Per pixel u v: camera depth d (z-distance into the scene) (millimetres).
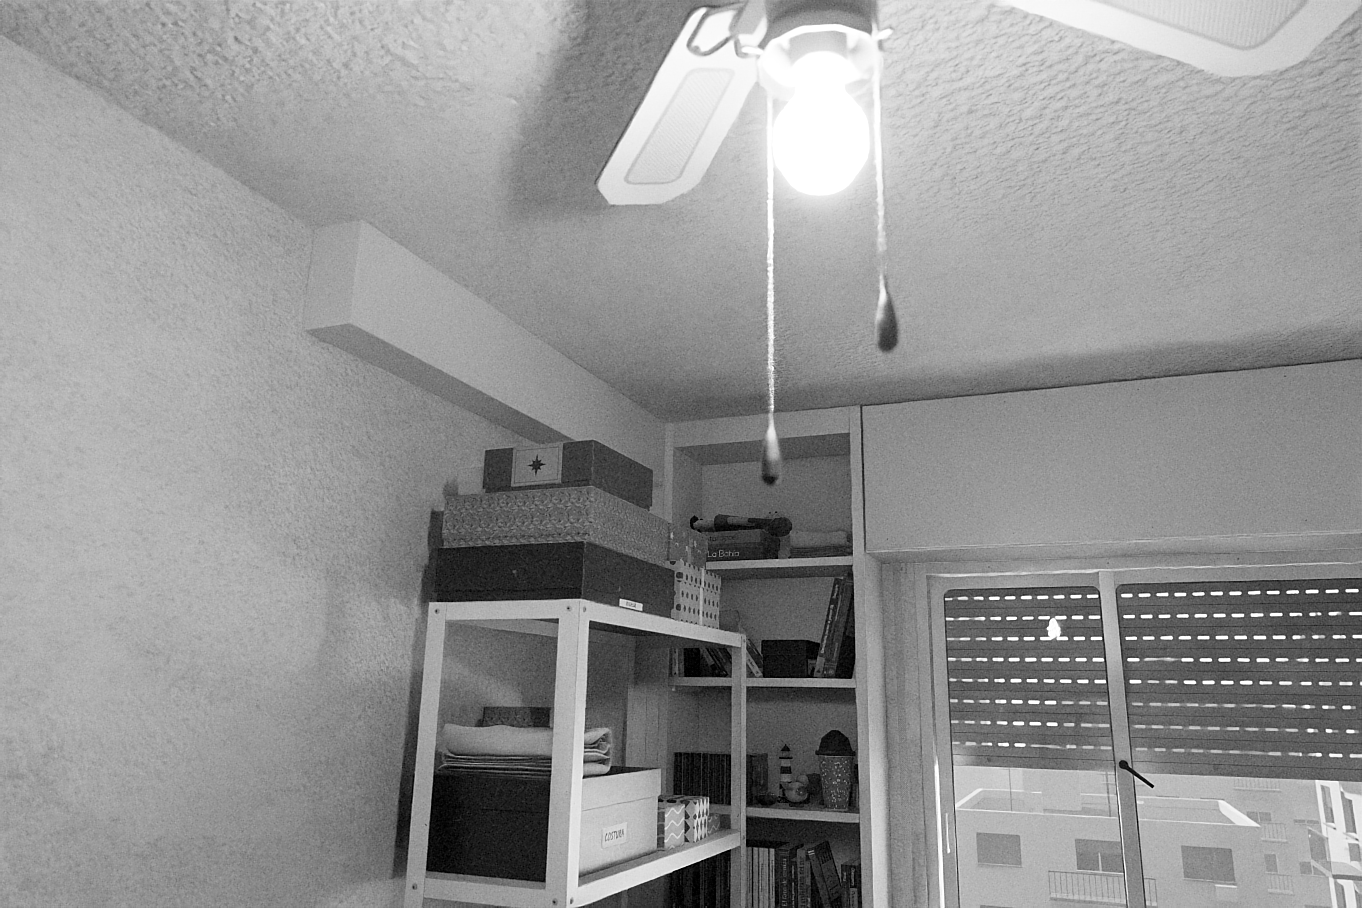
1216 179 1477
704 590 2221
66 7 1153
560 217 1632
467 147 1430
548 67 1246
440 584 1750
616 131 1383
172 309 1405
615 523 1763
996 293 1899
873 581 2592
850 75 691
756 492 2912
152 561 1342
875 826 2378
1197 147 1395
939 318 2026
